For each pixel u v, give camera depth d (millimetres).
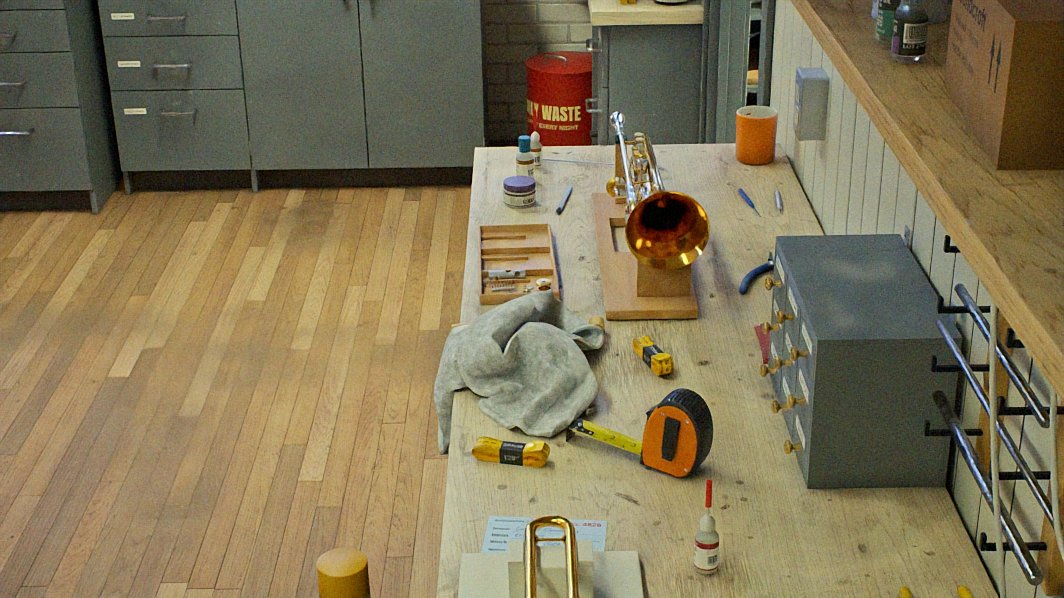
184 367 4021
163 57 4987
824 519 1769
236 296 4431
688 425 1816
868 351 1752
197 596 3089
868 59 1236
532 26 5493
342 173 5237
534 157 2868
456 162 5149
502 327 2040
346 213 5027
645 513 1785
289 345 4132
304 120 5082
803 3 1436
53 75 4825
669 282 2288
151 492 3455
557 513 1788
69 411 3810
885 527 1752
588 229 2598
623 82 4327
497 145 5637
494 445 1893
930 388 1773
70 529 3321
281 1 4912
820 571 1674
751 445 1926
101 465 3567
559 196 2744
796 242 2010
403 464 3550
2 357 4091
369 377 3954
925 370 1763
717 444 1929
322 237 4834
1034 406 1377
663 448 1839
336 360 4045
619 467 1881
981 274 881
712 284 2381
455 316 4285
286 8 4922
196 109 5059
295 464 3558
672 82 4328
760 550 1713
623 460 1896
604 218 2595
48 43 4782
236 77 5018
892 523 1759
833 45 1298
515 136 5670
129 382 3948
